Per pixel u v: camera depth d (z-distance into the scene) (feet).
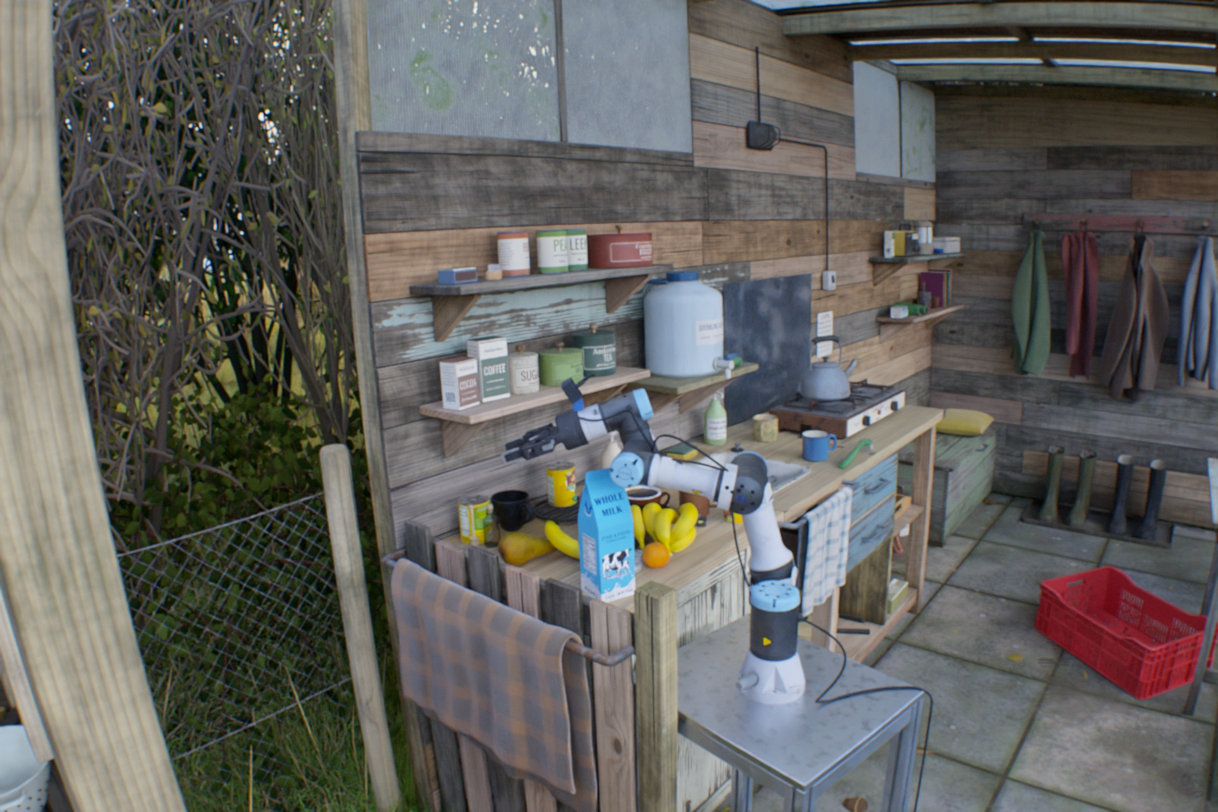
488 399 5.874
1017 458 13.880
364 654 6.065
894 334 12.295
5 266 1.296
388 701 8.530
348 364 11.671
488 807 5.819
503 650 4.672
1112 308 12.233
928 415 9.279
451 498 6.195
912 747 4.559
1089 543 11.773
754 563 4.873
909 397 13.946
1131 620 9.036
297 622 8.180
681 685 4.770
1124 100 11.397
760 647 4.529
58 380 1.401
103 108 9.298
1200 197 10.863
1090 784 6.428
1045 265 12.686
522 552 5.486
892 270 11.783
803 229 10.109
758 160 9.078
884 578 9.013
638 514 5.832
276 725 8.024
